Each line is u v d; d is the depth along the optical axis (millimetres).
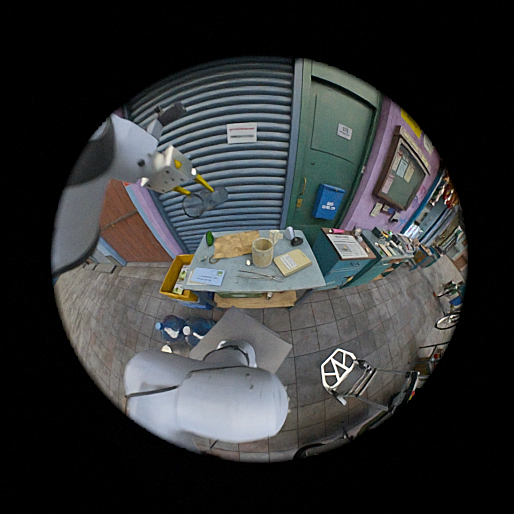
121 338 555
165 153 88
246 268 585
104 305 743
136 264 1494
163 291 740
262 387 67
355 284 1089
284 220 1022
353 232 811
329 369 609
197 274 543
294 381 584
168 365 68
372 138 261
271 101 244
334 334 860
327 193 722
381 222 824
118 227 806
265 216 1027
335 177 656
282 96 209
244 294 840
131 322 769
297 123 348
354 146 391
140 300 1026
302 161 571
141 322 821
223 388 59
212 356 169
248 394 56
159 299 1097
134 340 625
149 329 794
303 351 791
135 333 693
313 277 541
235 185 774
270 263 590
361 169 509
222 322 412
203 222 1031
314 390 483
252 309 1121
